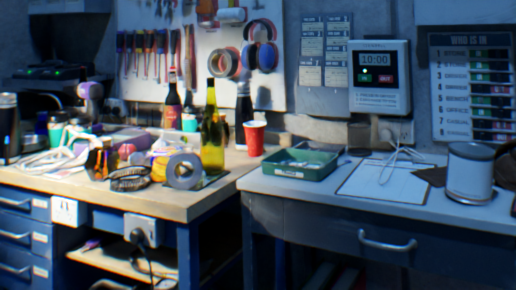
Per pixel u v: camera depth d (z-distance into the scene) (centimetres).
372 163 139.8
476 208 106.2
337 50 160.9
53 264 145.9
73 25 229.7
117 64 203.8
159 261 141.6
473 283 142.4
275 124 175.7
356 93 148.9
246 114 166.0
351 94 149.7
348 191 117.9
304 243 121.3
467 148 112.7
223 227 163.6
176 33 191.2
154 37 199.7
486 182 107.8
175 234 123.9
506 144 125.6
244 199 130.2
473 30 144.0
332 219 117.8
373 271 156.9
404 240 109.3
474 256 102.2
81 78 191.1
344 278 148.7
